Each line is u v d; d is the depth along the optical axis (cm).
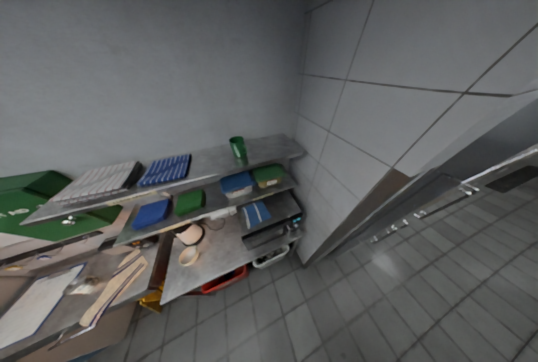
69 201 47.1
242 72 58.9
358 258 171.1
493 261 170.9
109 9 38.9
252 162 64.9
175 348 123.2
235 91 62.8
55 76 43.1
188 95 57.1
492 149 41.0
